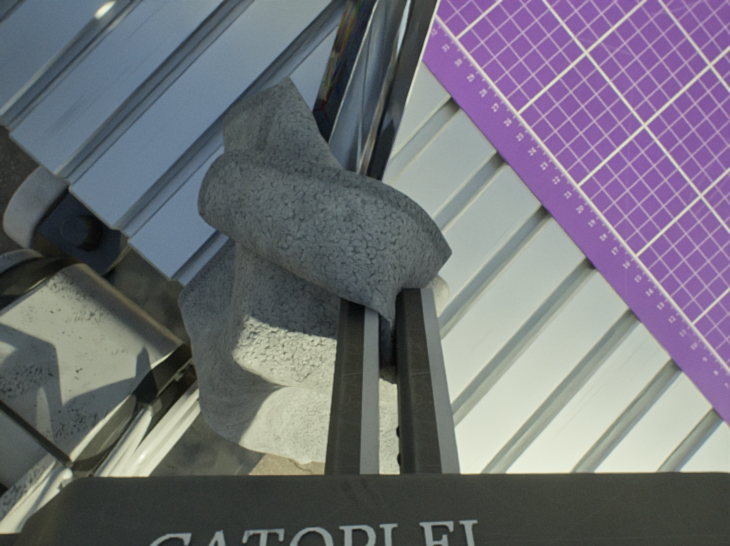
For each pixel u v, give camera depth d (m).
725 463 0.318
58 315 0.404
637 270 0.306
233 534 0.071
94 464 0.395
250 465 0.865
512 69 0.296
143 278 0.819
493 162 0.311
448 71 0.292
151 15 0.278
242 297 0.164
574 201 0.301
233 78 0.283
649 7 0.302
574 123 0.300
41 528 0.075
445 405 0.102
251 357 0.158
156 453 0.428
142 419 0.388
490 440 0.303
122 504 0.074
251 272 0.162
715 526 0.070
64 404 0.371
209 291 0.282
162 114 0.280
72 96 0.275
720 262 0.311
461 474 0.077
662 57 0.304
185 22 0.280
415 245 0.133
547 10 0.297
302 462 0.889
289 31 0.285
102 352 0.406
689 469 0.316
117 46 0.277
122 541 0.070
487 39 0.294
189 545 0.070
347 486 0.076
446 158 0.296
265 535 0.070
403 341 0.119
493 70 0.294
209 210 0.157
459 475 0.077
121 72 0.277
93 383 0.390
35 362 0.376
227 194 0.149
